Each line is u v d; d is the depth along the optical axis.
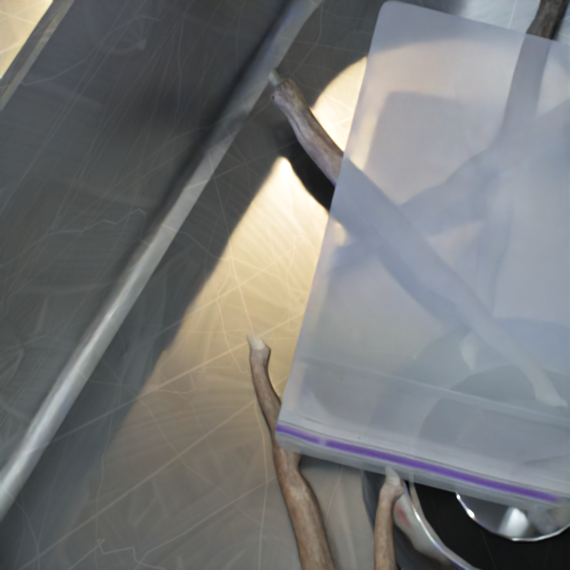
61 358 0.429
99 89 0.374
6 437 0.418
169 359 0.439
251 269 0.447
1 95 0.334
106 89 0.378
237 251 0.449
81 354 0.437
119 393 0.436
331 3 0.474
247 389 0.436
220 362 0.438
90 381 0.437
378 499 0.424
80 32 0.352
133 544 0.422
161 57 0.400
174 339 0.441
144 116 0.407
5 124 0.338
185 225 0.452
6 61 0.334
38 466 0.430
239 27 0.442
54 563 0.421
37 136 0.355
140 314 0.443
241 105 0.462
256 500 0.426
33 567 0.421
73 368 0.436
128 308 0.444
